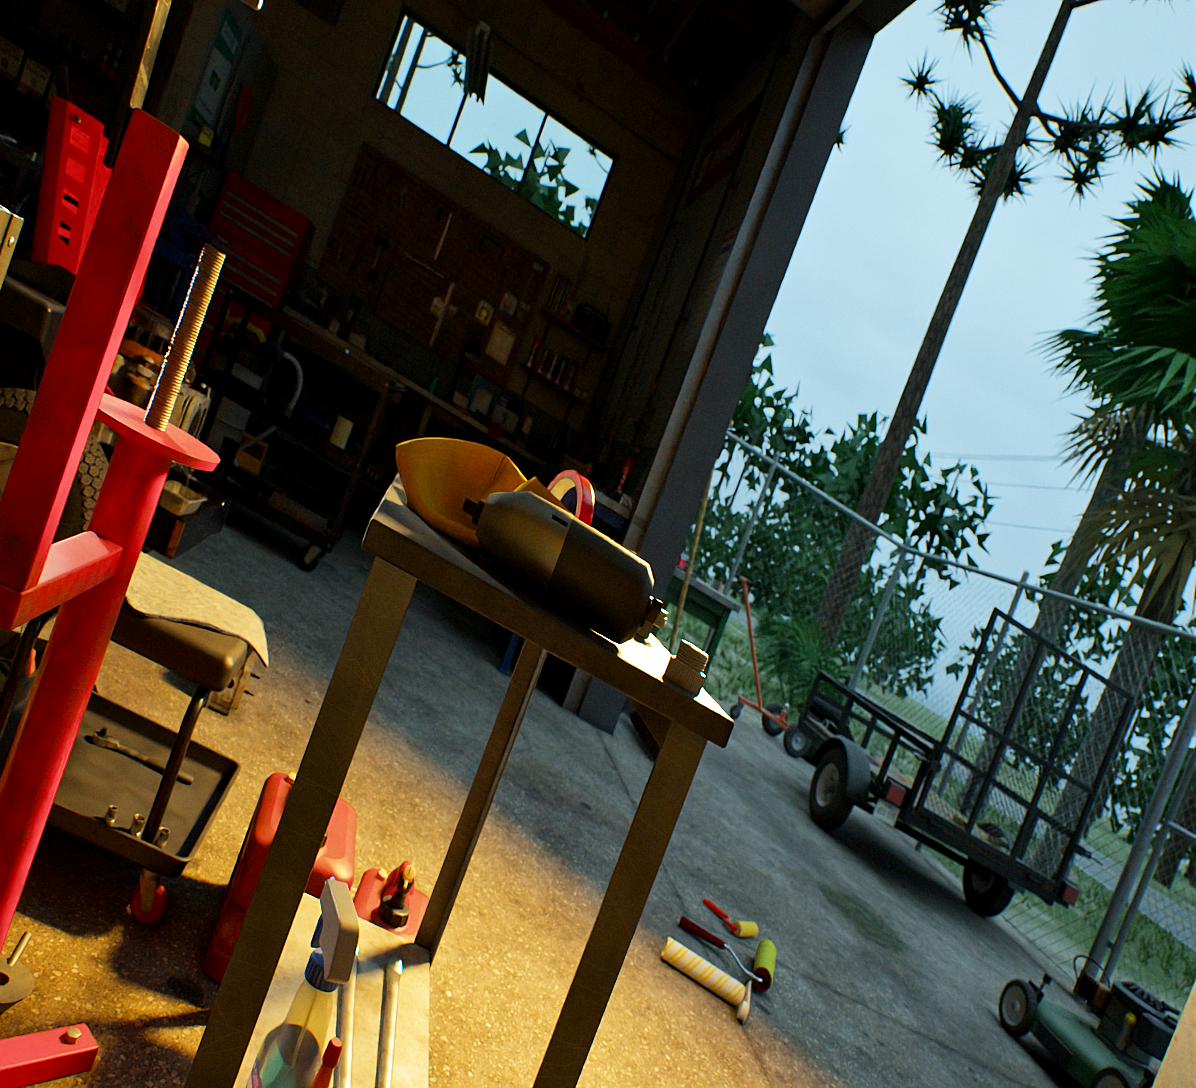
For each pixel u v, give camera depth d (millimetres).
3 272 1159
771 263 4619
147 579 1609
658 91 7563
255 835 1511
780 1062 2379
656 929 2730
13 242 1150
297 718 2687
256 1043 1099
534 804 3138
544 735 4022
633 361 6624
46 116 6782
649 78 7507
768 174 4630
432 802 2671
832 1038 2713
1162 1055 3398
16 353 2372
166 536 2464
